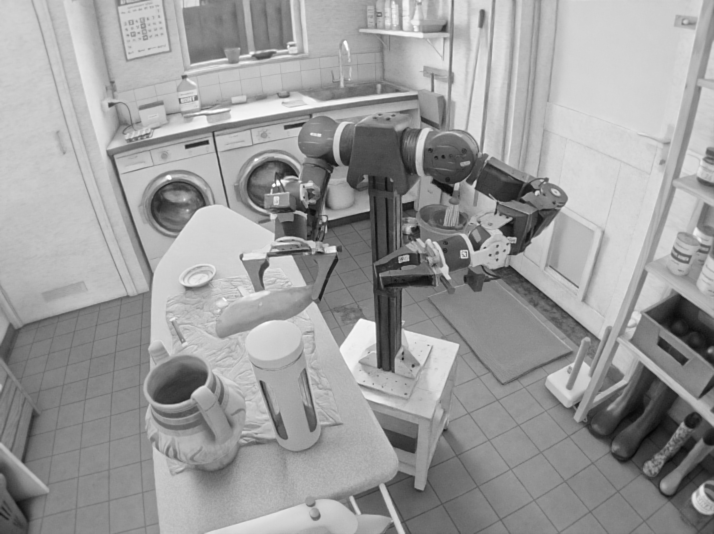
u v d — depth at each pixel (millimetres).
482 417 1656
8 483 1214
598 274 1892
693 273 1089
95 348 2037
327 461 606
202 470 588
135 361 1963
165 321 889
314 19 2742
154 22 2313
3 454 1147
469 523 1285
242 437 641
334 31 2844
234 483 572
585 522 1233
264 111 2448
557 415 1631
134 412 1695
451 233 2434
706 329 1230
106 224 2144
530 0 1694
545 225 776
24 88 1614
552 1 1641
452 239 676
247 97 2844
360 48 2988
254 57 2834
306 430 600
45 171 1859
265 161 2518
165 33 2382
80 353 2002
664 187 1013
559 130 1875
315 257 683
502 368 1859
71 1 1628
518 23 1753
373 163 879
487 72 1961
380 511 1342
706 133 1103
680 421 1427
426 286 649
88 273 2242
